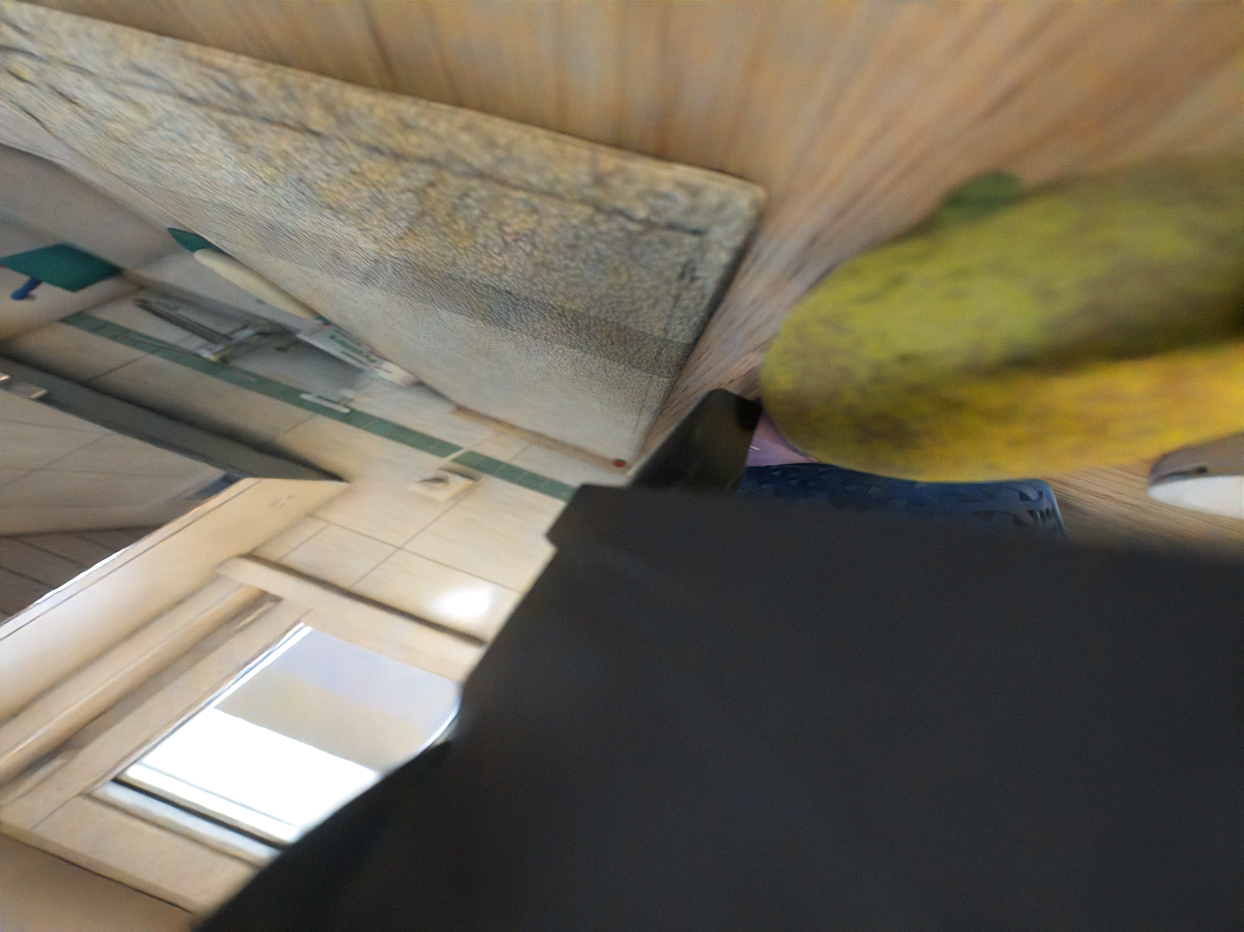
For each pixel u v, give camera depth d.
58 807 0.398
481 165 0.073
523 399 0.297
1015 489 0.134
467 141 0.069
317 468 0.543
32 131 0.194
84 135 0.119
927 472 0.061
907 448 0.054
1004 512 0.128
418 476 0.452
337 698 0.483
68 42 0.080
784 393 0.062
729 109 0.054
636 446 0.330
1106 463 0.051
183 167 0.117
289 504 0.467
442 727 0.482
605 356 0.150
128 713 0.448
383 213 0.103
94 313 0.613
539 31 0.053
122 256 0.503
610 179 0.067
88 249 0.479
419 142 0.073
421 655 0.496
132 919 0.368
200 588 0.461
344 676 0.494
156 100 0.089
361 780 0.451
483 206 0.085
